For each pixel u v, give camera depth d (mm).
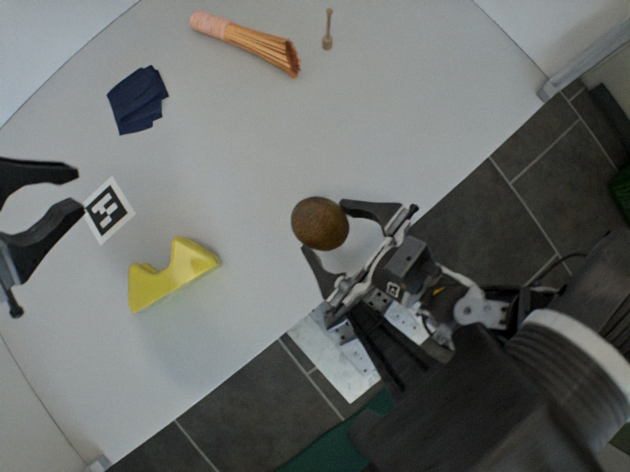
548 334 192
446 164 601
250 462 1292
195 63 621
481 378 198
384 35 627
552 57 575
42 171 216
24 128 611
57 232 247
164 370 565
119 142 606
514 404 155
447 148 604
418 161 602
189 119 610
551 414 138
